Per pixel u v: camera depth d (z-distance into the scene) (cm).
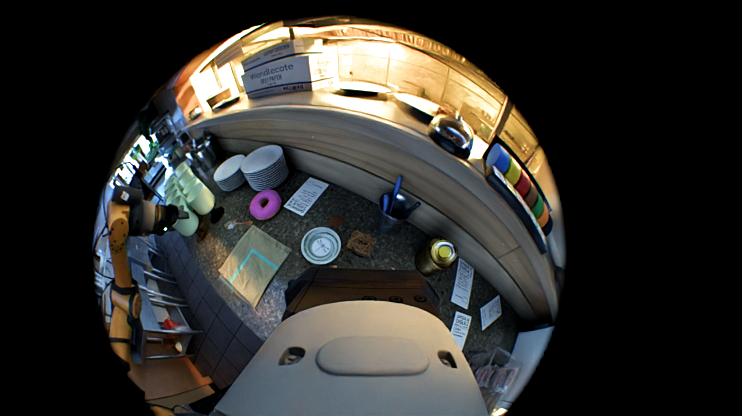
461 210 26.2
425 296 7.9
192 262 152.1
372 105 20.7
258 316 35.1
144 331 43.0
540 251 8.2
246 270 39.0
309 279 10.9
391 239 40.3
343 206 44.5
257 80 25.4
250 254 40.5
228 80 70.5
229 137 51.7
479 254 29.8
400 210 37.6
